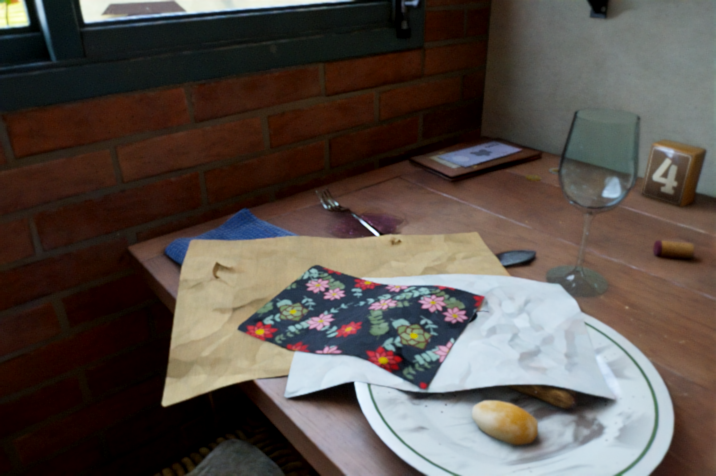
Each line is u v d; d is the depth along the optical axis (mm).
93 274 810
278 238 746
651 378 473
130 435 947
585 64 1043
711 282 652
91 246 795
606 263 700
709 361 525
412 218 835
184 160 841
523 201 883
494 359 495
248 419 856
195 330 593
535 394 469
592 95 1050
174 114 806
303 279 671
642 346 549
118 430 927
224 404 853
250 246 723
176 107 805
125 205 805
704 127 913
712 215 821
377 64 1021
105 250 810
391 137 1110
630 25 957
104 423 907
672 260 702
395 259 715
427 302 580
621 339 522
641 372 482
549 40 1084
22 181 705
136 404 935
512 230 791
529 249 738
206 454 801
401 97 1088
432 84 1133
